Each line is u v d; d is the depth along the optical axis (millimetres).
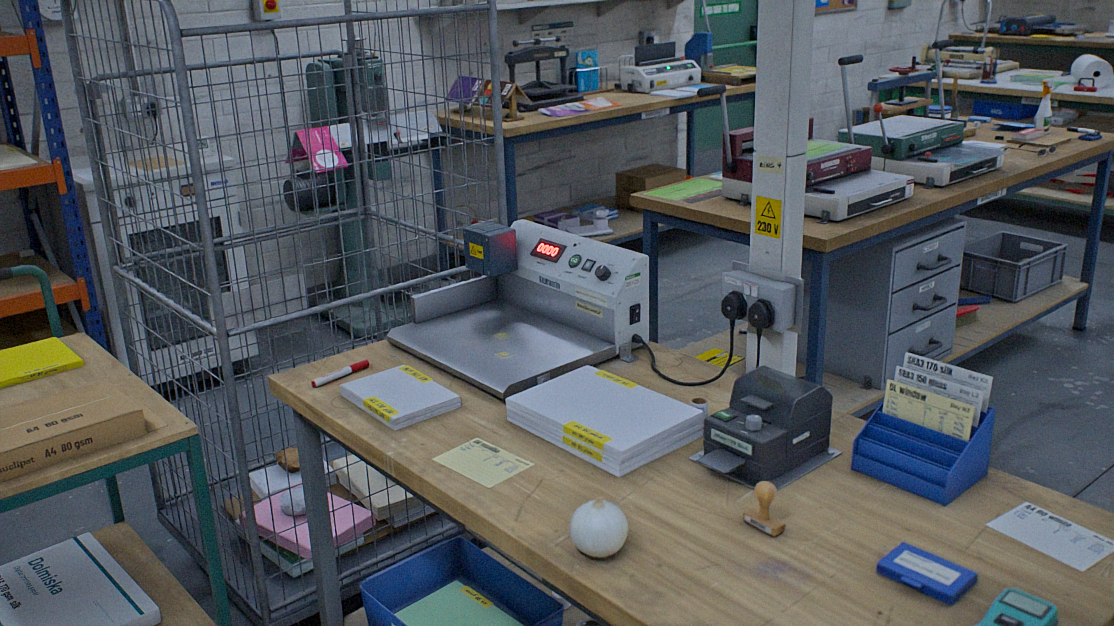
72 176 3521
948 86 5973
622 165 6161
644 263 2110
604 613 1381
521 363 2037
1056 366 4066
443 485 1664
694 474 1670
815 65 7172
